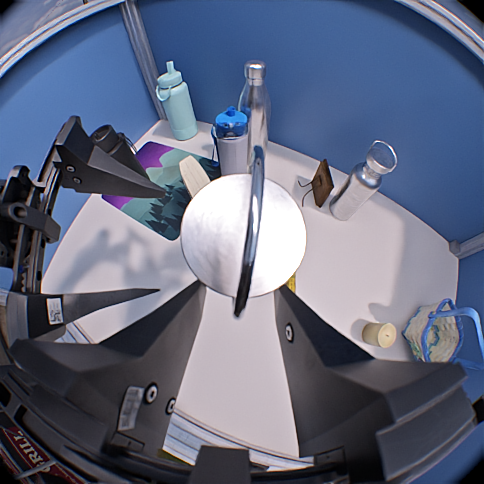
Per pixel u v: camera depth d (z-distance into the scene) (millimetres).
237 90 454
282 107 446
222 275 79
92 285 438
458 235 383
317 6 160
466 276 346
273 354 374
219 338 391
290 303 70
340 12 151
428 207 413
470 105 122
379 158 285
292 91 386
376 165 285
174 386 58
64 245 485
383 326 316
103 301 83
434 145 267
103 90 377
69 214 489
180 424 283
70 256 470
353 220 476
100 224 503
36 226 66
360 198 369
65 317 67
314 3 156
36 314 52
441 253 425
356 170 340
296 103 413
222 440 273
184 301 70
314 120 433
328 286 420
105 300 84
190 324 73
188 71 442
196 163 338
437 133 239
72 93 296
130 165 425
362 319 386
